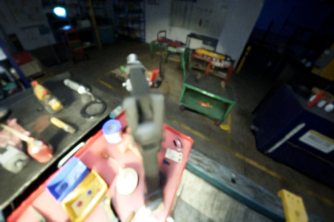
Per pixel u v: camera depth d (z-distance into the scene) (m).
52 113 0.708
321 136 1.152
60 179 0.448
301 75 1.510
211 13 3.950
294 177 1.529
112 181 0.495
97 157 0.562
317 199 1.303
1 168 0.435
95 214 0.403
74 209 0.399
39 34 4.079
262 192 0.520
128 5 5.443
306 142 1.284
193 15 4.280
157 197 0.363
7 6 2.987
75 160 0.501
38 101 0.775
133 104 0.208
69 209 0.375
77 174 0.488
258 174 1.538
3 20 3.026
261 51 9.037
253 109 2.698
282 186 1.428
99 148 0.598
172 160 0.600
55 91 0.879
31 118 0.660
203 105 2.223
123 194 0.453
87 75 2.967
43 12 3.935
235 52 4.245
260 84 3.877
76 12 4.997
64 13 4.553
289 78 1.643
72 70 3.087
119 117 0.760
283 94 1.570
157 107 0.228
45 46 4.387
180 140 0.697
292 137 1.358
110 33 4.754
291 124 1.291
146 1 4.914
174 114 2.257
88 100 0.848
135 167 0.552
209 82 2.096
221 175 0.569
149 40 5.932
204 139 1.899
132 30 6.084
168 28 5.093
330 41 2.728
